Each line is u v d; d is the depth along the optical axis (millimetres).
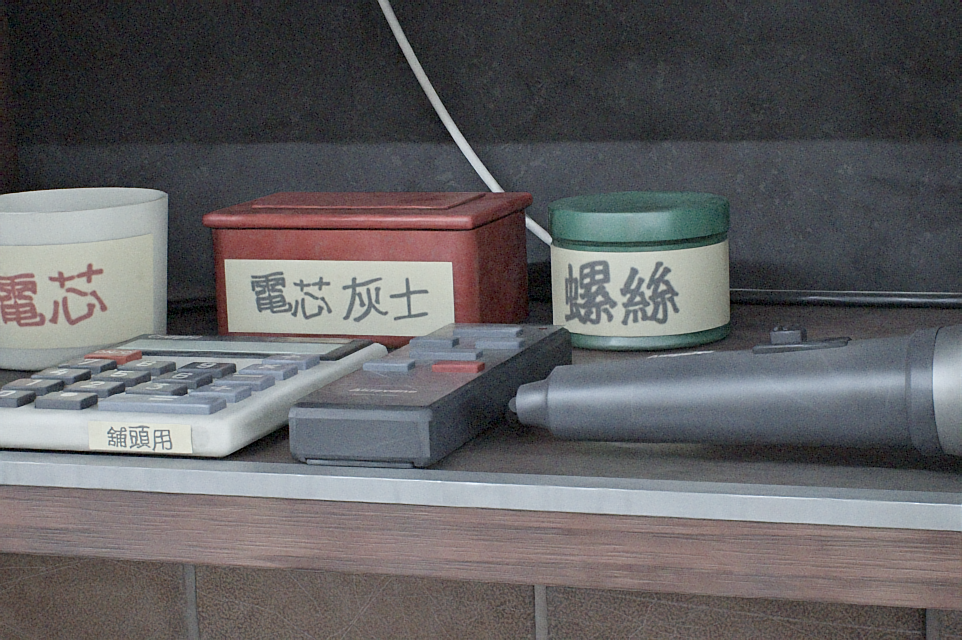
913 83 977
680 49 1007
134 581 998
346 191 1070
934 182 981
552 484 687
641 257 888
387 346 920
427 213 907
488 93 1040
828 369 676
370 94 1059
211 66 1083
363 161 1065
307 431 721
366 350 843
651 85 1014
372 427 714
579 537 687
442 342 810
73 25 1103
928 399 661
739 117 1004
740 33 998
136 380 790
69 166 1116
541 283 1046
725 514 669
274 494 716
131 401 750
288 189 1080
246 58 1076
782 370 681
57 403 757
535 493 688
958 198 978
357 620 966
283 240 926
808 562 665
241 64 1077
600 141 1026
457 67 1043
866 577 660
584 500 683
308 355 818
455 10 1038
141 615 1000
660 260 889
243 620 984
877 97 983
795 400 678
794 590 667
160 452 740
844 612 896
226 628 987
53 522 746
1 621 1024
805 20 987
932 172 980
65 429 749
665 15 1007
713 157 1011
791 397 678
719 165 1010
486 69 1038
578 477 694
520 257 955
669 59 1010
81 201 963
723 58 1002
